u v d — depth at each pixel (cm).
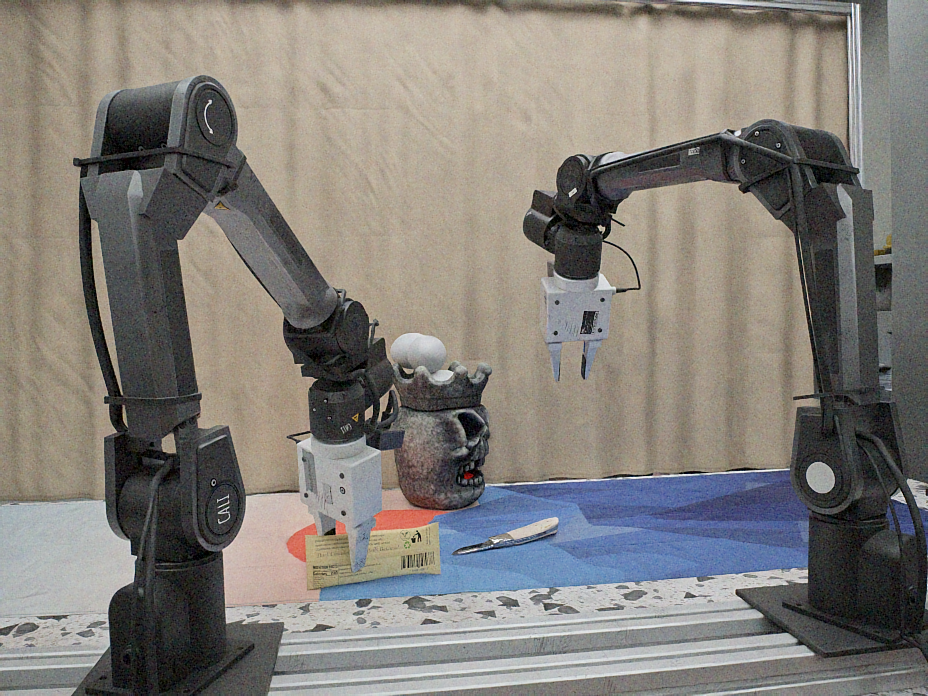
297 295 68.5
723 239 141.6
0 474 126.5
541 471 138.7
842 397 60.2
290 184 131.6
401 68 133.0
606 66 138.2
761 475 138.2
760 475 138.2
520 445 138.3
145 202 48.3
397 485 134.3
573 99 137.7
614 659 56.1
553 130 137.7
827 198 59.5
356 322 74.4
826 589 60.7
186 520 50.5
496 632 61.3
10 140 124.7
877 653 56.5
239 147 130.0
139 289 49.2
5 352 125.8
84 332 127.1
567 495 125.8
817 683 55.9
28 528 108.6
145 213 48.4
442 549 97.0
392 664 59.7
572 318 94.9
